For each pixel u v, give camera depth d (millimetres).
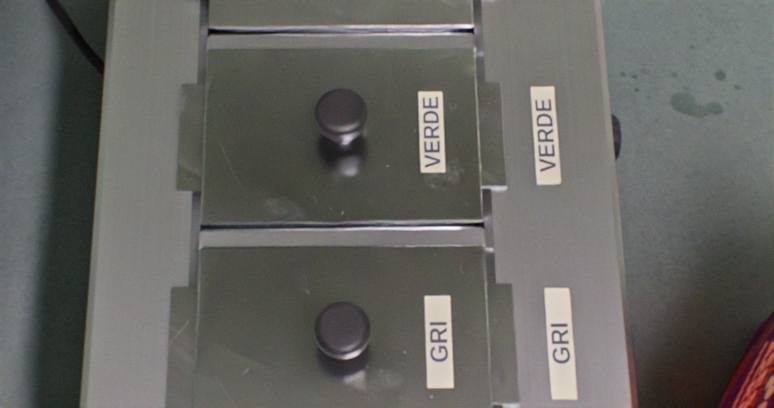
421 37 694
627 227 841
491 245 650
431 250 642
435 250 642
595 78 687
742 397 681
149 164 662
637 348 809
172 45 689
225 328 624
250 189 653
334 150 662
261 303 630
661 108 875
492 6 702
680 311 819
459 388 615
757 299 824
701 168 858
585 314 636
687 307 821
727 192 852
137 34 691
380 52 684
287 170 657
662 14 903
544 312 636
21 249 826
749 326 817
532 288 641
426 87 677
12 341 802
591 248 649
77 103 866
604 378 624
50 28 888
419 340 624
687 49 893
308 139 664
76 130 859
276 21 690
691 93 880
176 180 657
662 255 834
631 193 850
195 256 646
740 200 850
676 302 822
